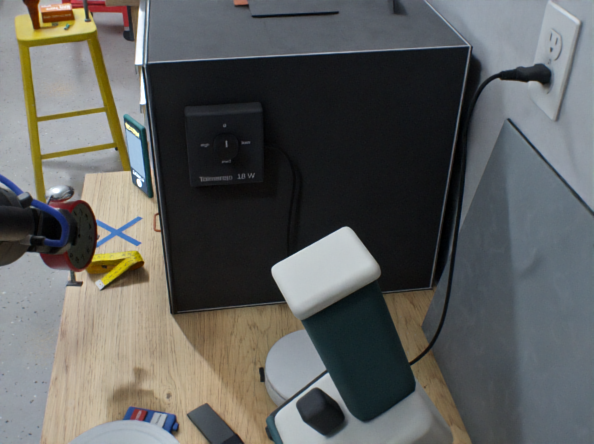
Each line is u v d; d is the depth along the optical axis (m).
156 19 0.976
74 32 2.401
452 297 0.968
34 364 1.993
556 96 0.745
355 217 1.025
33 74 3.684
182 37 0.919
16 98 3.441
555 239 0.749
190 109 0.875
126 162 2.682
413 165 0.988
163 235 0.994
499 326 0.844
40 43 2.366
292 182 0.974
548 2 0.748
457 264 0.961
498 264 0.857
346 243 0.332
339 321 0.329
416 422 0.373
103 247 1.221
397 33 0.933
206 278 1.050
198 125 0.874
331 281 0.318
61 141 3.081
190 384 0.965
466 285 0.932
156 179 0.940
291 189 0.981
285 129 0.925
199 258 1.026
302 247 1.043
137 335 1.043
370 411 0.378
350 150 0.958
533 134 0.813
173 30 0.940
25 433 1.797
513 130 0.848
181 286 1.052
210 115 0.869
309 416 0.376
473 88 0.974
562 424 0.713
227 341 1.033
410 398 0.383
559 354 0.727
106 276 1.141
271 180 0.968
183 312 1.082
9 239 0.673
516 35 0.836
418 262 1.093
